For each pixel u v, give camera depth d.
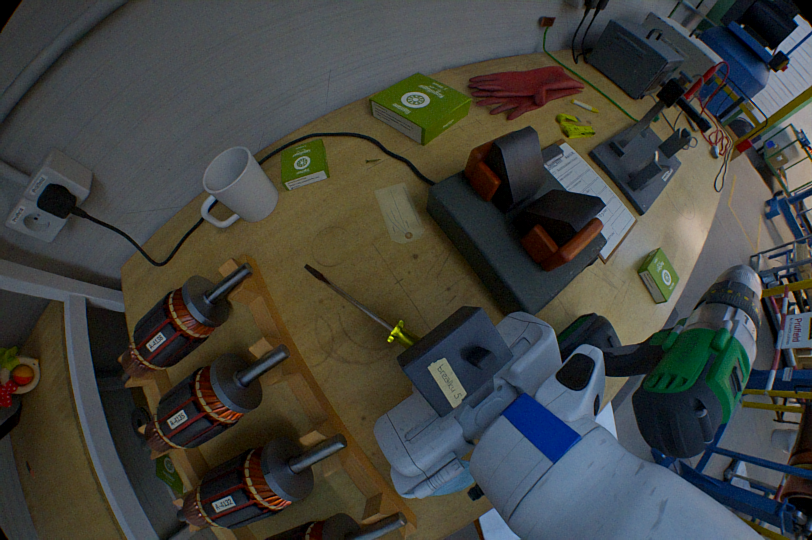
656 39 0.355
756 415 0.857
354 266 0.319
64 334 0.189
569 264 0.256
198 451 0.240
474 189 0.280
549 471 0.088
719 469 0.787
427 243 0.327
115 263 0.318
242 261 0.289
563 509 0.072
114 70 0.125
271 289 0.310
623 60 0.407
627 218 0.342
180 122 0.246
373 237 0.329
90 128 0.147
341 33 0.283
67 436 0.141
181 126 0.252
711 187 0.394
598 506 0.063
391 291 0.310
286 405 0.270
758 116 1.670
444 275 0.316
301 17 0.227
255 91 0.292
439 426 0.175
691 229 0.349
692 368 0.083
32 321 0.196
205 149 0.314
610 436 0.095
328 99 0.392
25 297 0.168
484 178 0.245
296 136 0.384
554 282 0.250
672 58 0.320
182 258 0.322
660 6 0.423
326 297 0.308
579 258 0.258
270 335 0.265
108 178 0.212
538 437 0.106
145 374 0.218
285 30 0.233
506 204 0.257
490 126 0.391
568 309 0.304
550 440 0.100
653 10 0.442
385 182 0.353
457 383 0.143
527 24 0.410
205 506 0.146
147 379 0.229
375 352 0.290
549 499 0.079
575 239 0.211
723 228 1.354
